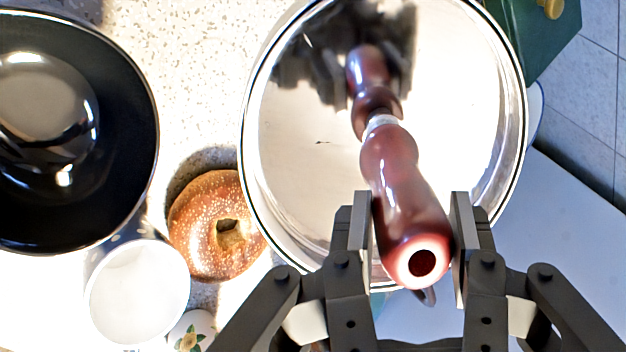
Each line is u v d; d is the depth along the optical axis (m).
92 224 0.254
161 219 0.362
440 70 0.217
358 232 0.160
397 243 0.163
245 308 0.128
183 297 0.334
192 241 0.367
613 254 0.662
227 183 0.375
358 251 0.154
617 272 0.651
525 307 0.156
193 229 0.362
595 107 0.628
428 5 0.197
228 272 0.417
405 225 0.163
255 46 0.354
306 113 0.205
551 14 0.402
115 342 0.300
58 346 0.333
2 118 0.224
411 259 0.178
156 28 0.285
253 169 0.210
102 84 0.250
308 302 0.141
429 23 0.202
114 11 0.260
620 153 0.656
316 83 0.199
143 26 0.278
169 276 0.340
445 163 0.248
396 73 0.210
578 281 0.658
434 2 0.197
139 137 0.262
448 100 0.227
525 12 0.408
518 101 0.224
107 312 0.308
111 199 0.263
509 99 0.236
